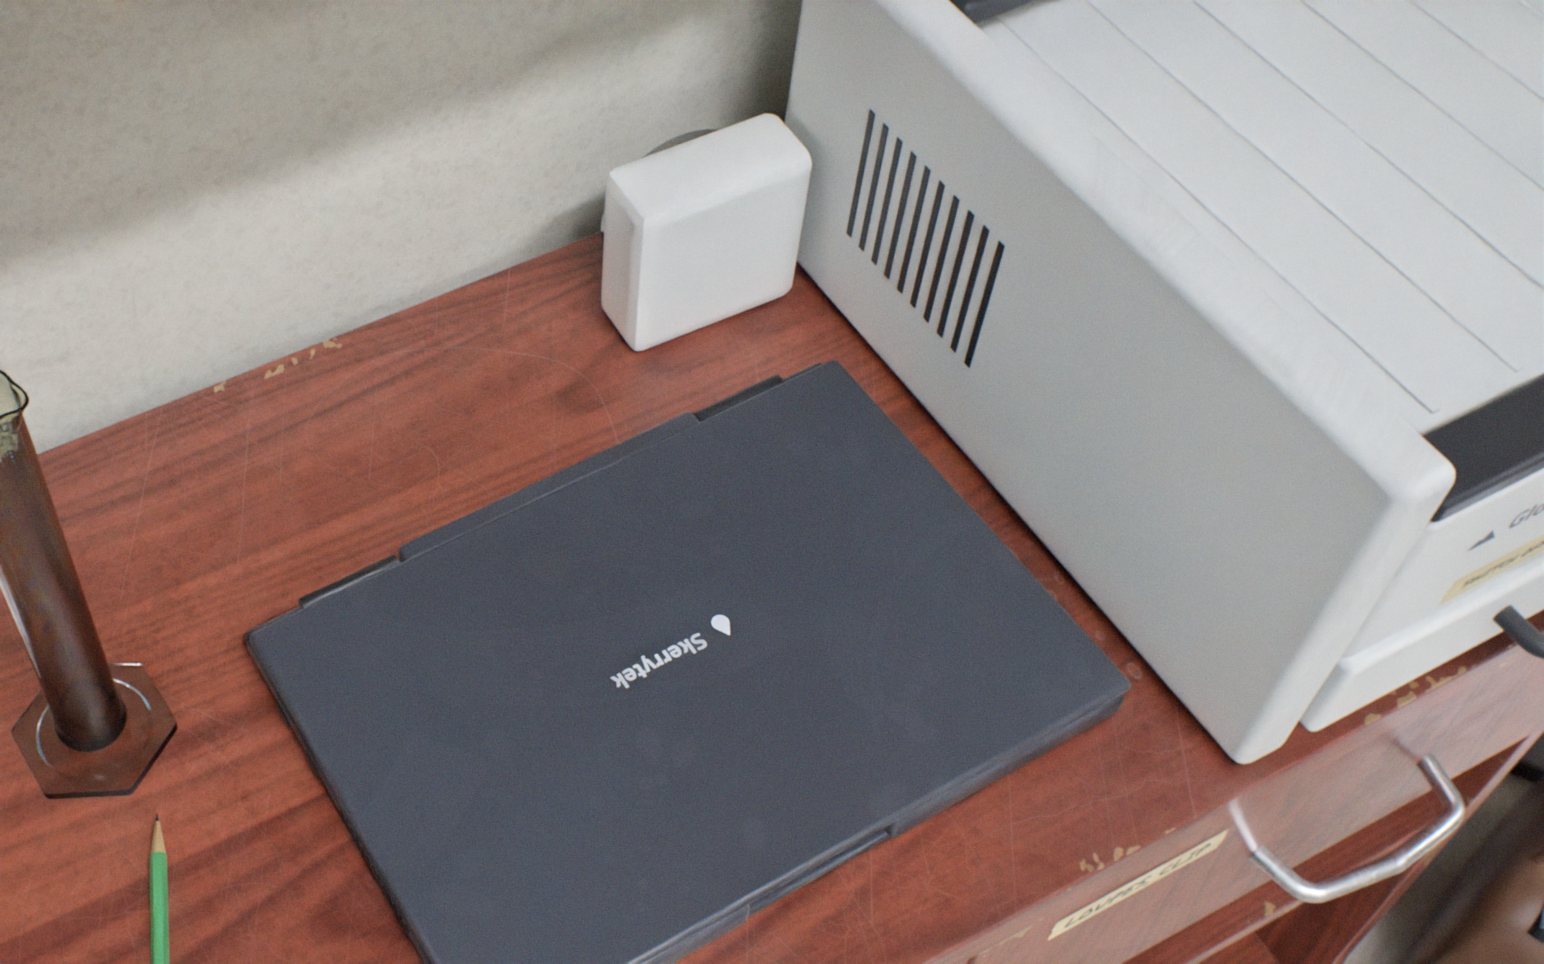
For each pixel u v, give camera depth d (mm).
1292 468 682
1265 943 1430
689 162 894
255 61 831
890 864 772
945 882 766
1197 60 830
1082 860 770
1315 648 713
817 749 777
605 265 938
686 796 765
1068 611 846
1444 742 911
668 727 786
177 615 862
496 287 985
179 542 888
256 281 934
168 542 888
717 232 903
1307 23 843
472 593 832
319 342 967
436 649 814
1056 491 833
